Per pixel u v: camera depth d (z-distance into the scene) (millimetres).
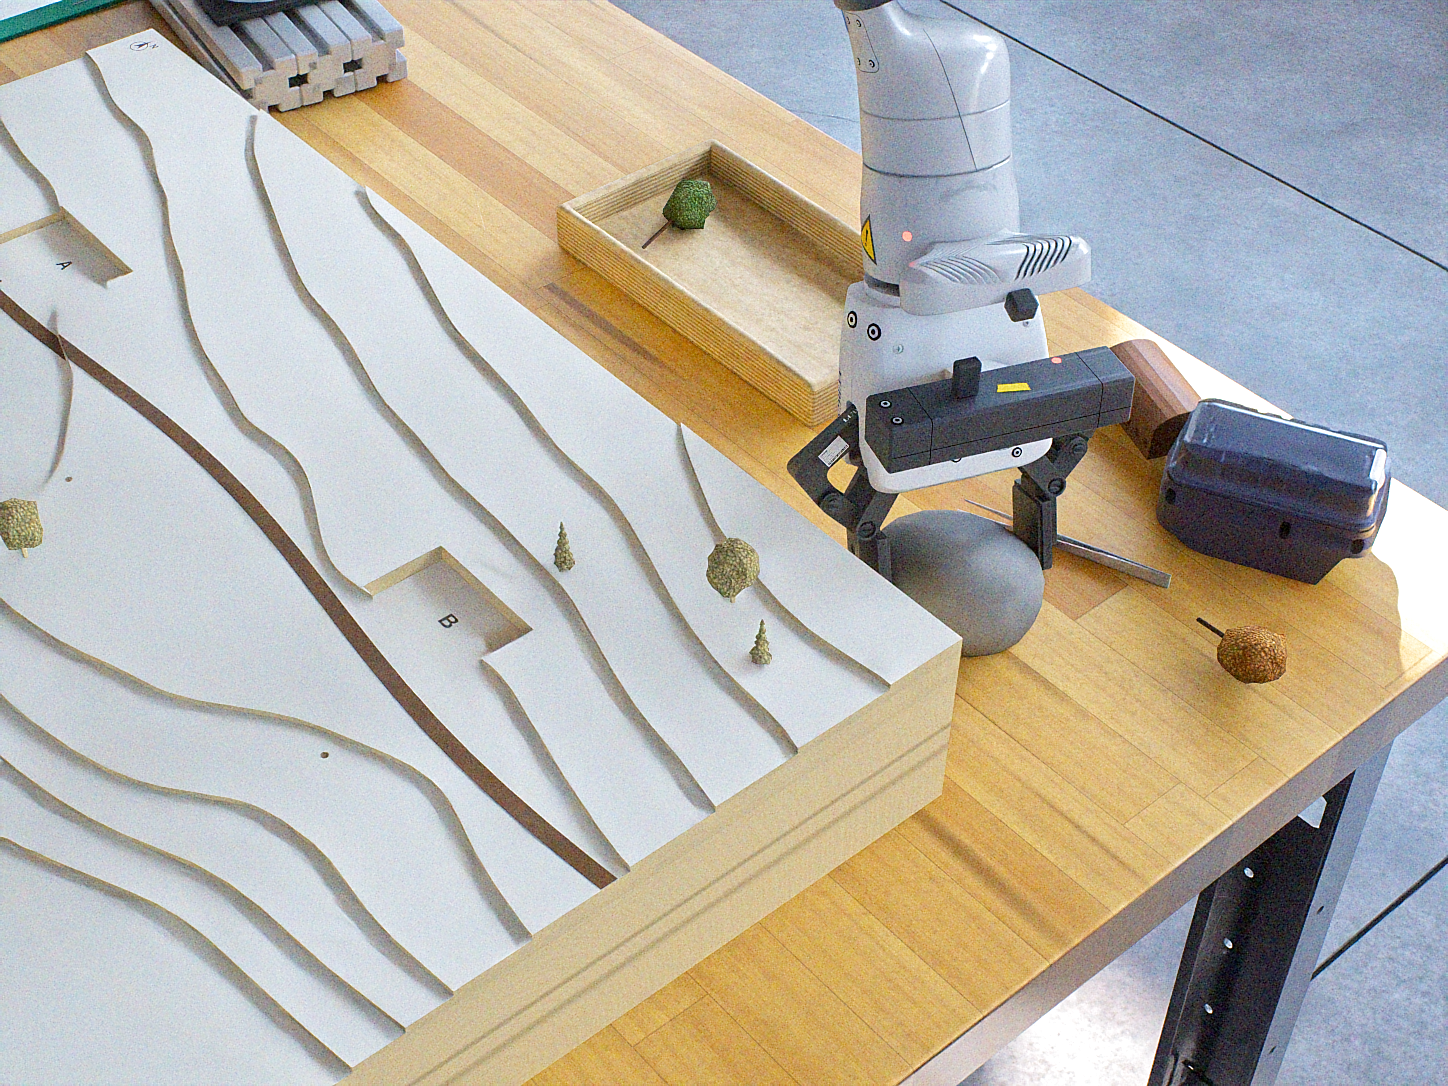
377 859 837
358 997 795
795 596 932
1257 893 1359
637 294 1266
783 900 934
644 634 921
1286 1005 1353
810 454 1008
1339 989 1815
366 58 1431
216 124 1236
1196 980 1439
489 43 1504
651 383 1213
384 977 798
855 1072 871
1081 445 1049
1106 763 1000
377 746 878
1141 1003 1801
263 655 916
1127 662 1051
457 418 1031
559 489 992
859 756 908
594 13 1539
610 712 890
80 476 1003
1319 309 2560
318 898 826
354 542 967
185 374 1063
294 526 979
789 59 2992
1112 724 1019
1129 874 951
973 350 990
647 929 865
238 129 1232
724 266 1288
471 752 876
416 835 846
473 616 945
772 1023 888
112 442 1022
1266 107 2913
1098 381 960
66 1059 773
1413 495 1150
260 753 878
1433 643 1064
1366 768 1195
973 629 1024
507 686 903
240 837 848
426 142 1404
